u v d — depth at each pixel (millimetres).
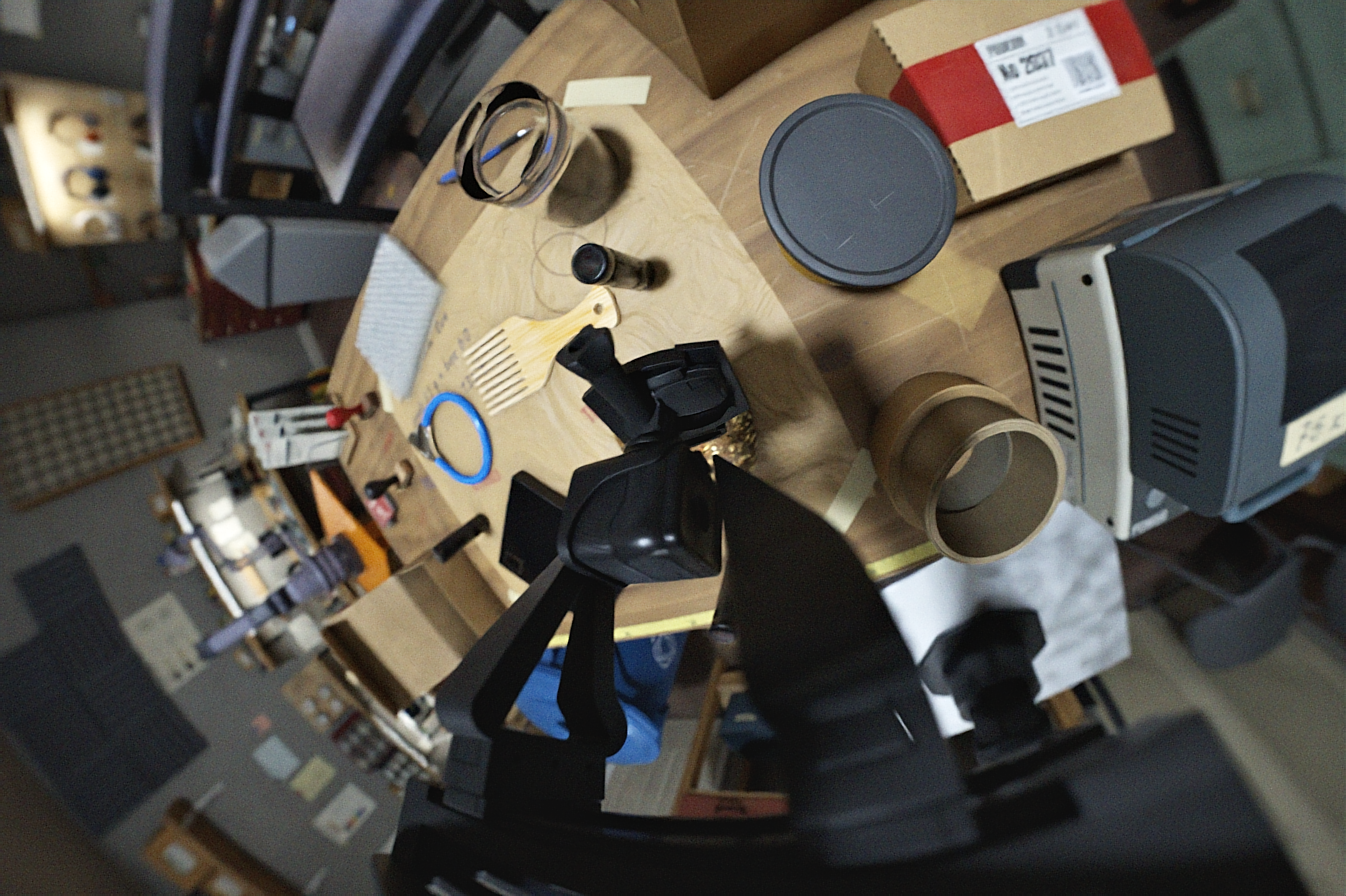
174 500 862
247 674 963
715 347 106
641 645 1048
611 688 90
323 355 1922
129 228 567
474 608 442
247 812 639
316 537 1581
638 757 874
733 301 229
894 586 363
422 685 456
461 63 868
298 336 1805
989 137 94
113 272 615
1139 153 321
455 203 265
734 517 66
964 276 165
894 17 83
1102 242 82
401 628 458
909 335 195
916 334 193
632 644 1035
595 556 88
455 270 293
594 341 90
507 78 200
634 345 266
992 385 182
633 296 251
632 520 84
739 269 219
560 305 273
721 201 204
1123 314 75
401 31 336
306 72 418
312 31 602
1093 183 100
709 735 1247
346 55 379
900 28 85
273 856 606
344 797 1023
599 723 82
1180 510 82
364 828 998
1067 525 252
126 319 777
